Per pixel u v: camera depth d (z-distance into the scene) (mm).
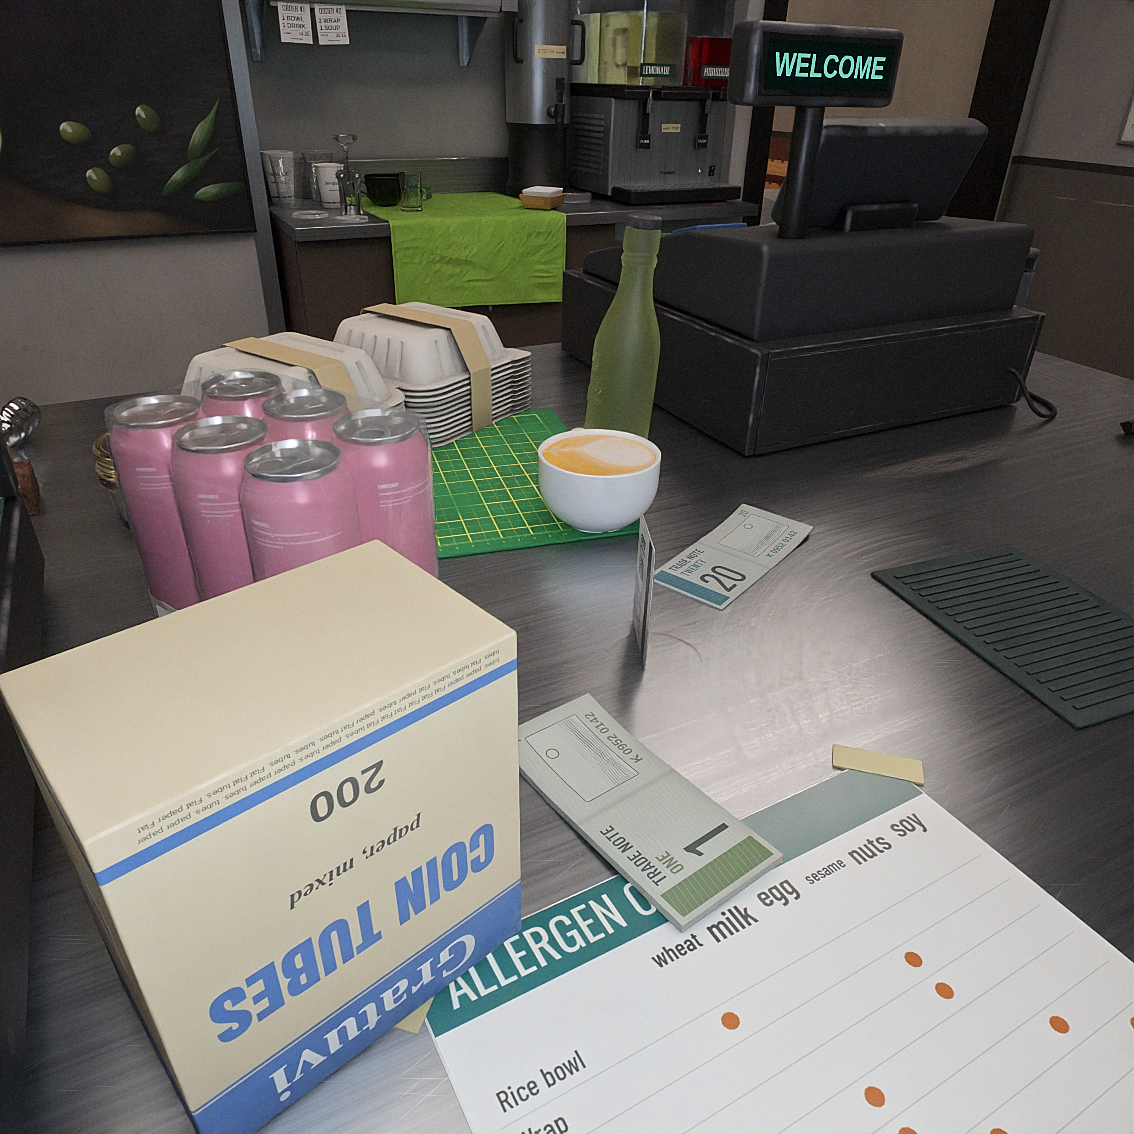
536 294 2366
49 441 836
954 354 902
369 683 261
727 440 851
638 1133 299
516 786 323
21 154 1887
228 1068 272
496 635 285
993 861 407
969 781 455
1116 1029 335
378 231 2102
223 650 275
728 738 481
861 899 387
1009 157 3270
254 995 268
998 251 902
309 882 265
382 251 2154
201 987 250
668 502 746
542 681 523
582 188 2678
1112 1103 310
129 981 274
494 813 320
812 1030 333
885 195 865
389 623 290
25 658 464
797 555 668
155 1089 309
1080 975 356
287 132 2386
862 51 725
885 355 854
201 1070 264
